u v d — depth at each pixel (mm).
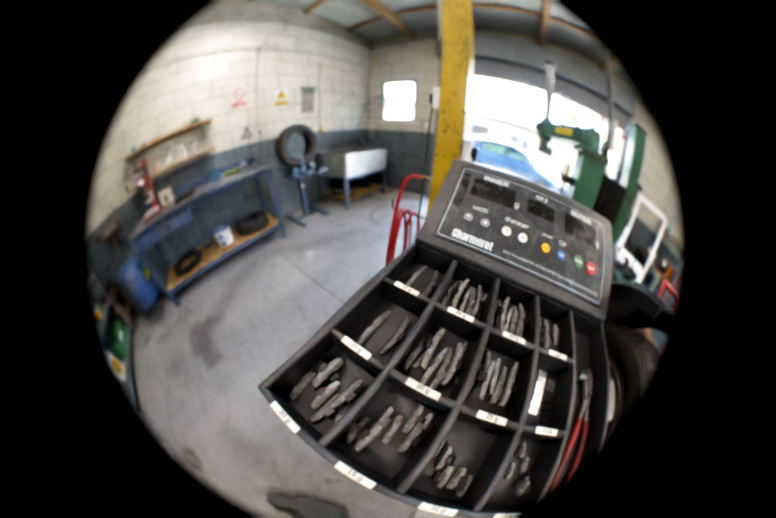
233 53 690
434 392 157
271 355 858
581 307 206
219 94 909
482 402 166
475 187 384
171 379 400
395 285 299
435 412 165
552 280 253
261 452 344
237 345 847
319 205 2676
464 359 228
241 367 734
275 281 1374
